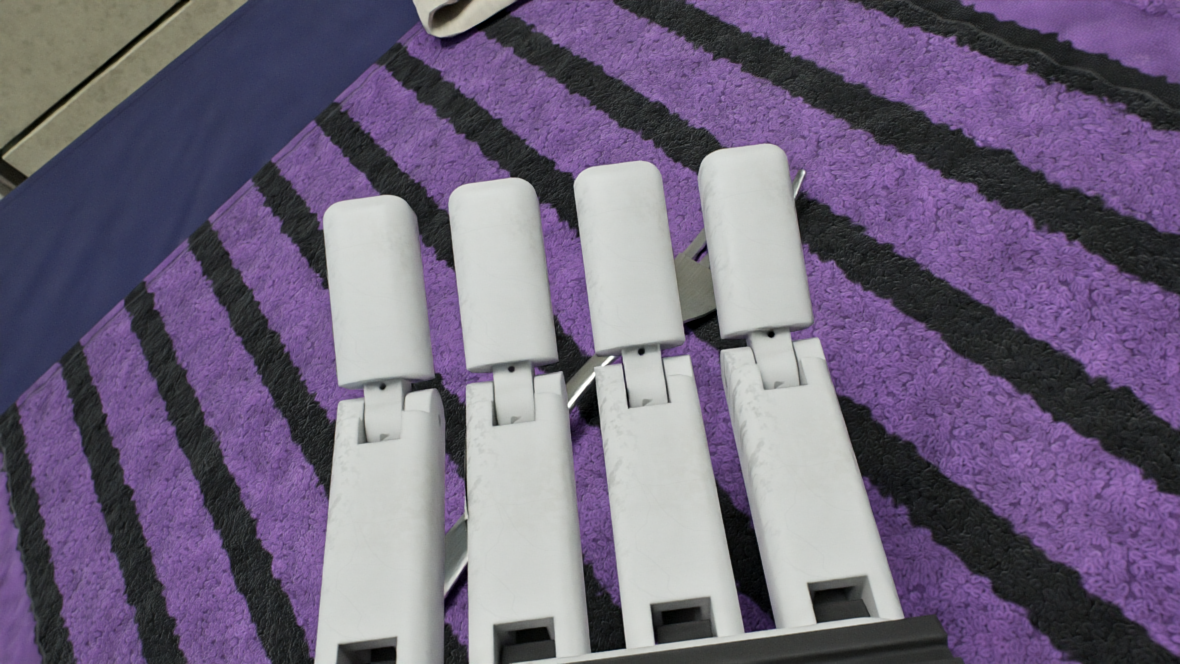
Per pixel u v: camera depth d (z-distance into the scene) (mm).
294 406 316
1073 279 216
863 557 121
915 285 234
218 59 489
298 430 309
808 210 261
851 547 122
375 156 370
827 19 296
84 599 314
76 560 326
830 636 99
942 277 231
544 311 145
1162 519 183
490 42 374
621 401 139
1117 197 221
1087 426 198
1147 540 182
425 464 137
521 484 132
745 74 299
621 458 133
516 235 145
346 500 133
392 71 397
